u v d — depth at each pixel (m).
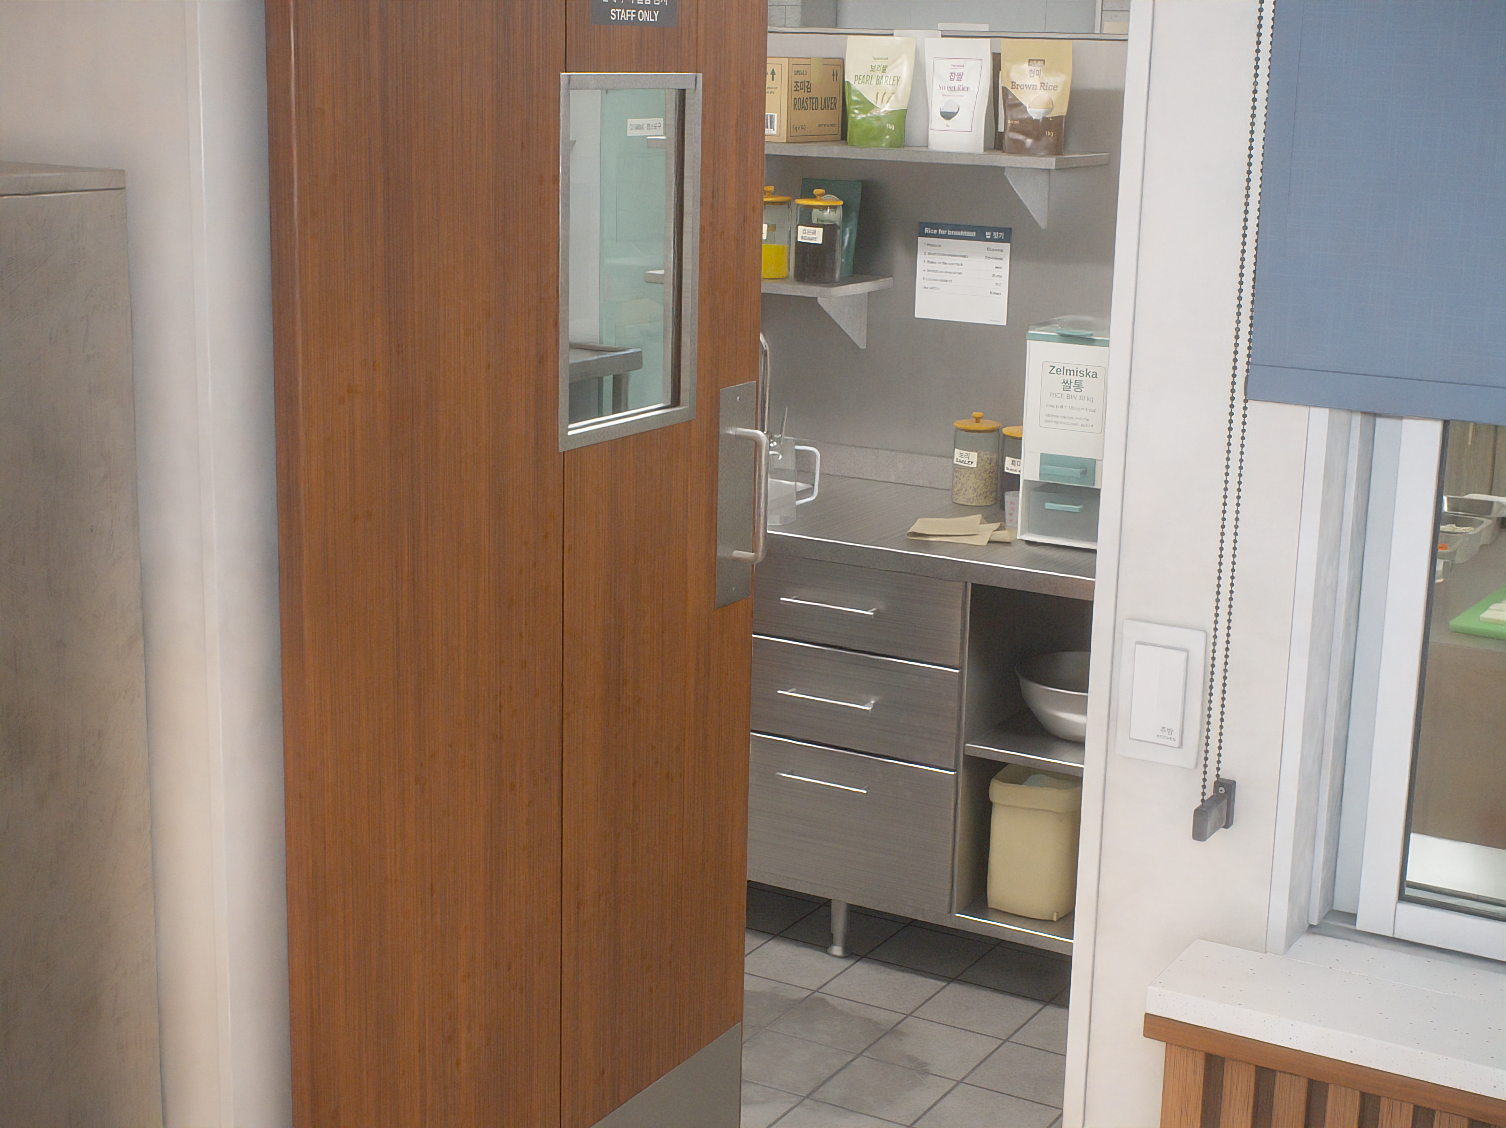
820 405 4.886
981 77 4.350
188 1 2.274
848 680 4.282
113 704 2.423
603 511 2.927
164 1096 2.605
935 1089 3.909
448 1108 2.803
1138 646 1.873
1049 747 4.199
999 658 4.299
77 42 2.366
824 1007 4.231
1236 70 1.753
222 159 2.327
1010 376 4.647
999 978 4.384
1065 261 4.539
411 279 2.520
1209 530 1.834
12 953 2.344
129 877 2.479
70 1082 2.443
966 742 4.214
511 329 2.697
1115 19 6.742
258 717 2.493
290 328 2.374
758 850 4.460
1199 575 1.846
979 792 4.302
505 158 2.641
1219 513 1.827
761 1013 4.198
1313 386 1.700
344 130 2.389
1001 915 4.279
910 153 4.359
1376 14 1.628
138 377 2.412
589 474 2.886
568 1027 3.023
